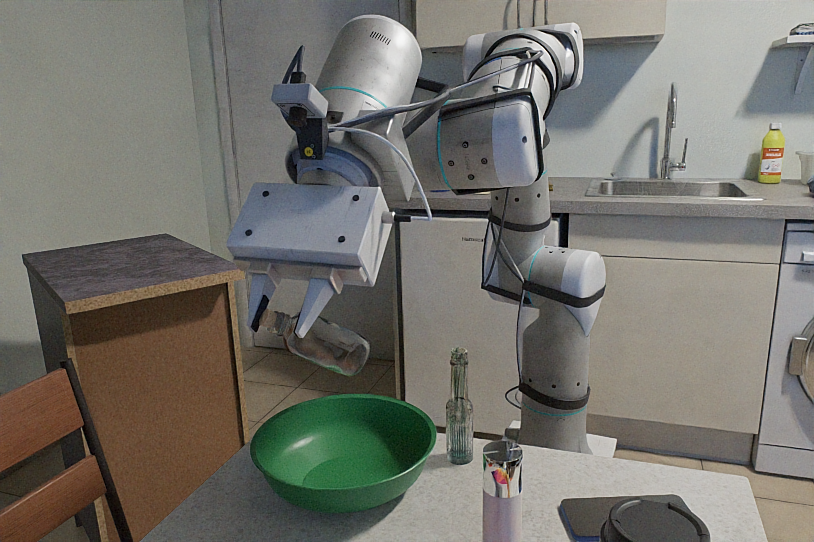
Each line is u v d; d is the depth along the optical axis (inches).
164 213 115.23
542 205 43.82
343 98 23.66
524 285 44.99
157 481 63.63
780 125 87.16
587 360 46.49
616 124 98.47
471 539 29.01
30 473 88.18
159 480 63.74
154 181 112.31
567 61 36.63
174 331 61.82
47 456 92.39
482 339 88.23
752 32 89.69
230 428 67.57
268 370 119.93
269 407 105.28
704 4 90.68
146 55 108.72
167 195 115.72
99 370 58.16
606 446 50.92
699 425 83.30
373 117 22.40
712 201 76.06
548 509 30.95
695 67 93.06
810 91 89.28
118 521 40.57
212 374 65.13
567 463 34.76
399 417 36.32
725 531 29.03
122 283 56.95
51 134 91.64
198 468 66.15
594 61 97.18
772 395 79.52
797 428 79.58
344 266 21.25
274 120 117.07
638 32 83.06
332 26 109.01
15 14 85.25
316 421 36.83
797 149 91.59
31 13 87.50
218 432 66.79
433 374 92.09
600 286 45.31
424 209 91.83
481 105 26.29
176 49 115.81
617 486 32.60
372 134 21.78
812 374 75.67
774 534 71.66
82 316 56.39
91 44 97.52
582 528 28.98
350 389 110.97
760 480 81.64
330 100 23.70
